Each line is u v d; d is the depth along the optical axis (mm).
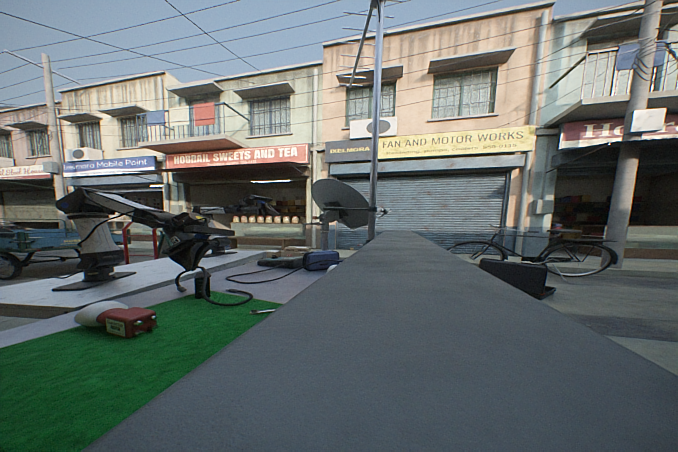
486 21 3605
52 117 5088
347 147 4057
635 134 2703
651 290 2204
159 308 460
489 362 62
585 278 2672
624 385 54
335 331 79
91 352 305
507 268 2040
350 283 141
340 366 60
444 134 3669
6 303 490
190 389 51
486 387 53
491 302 109
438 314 95
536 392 51
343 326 83
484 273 172
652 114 2574
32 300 509
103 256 643
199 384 53
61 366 275
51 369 270
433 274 168
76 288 581
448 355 65
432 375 57
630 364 62
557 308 1717
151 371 267
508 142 3474
